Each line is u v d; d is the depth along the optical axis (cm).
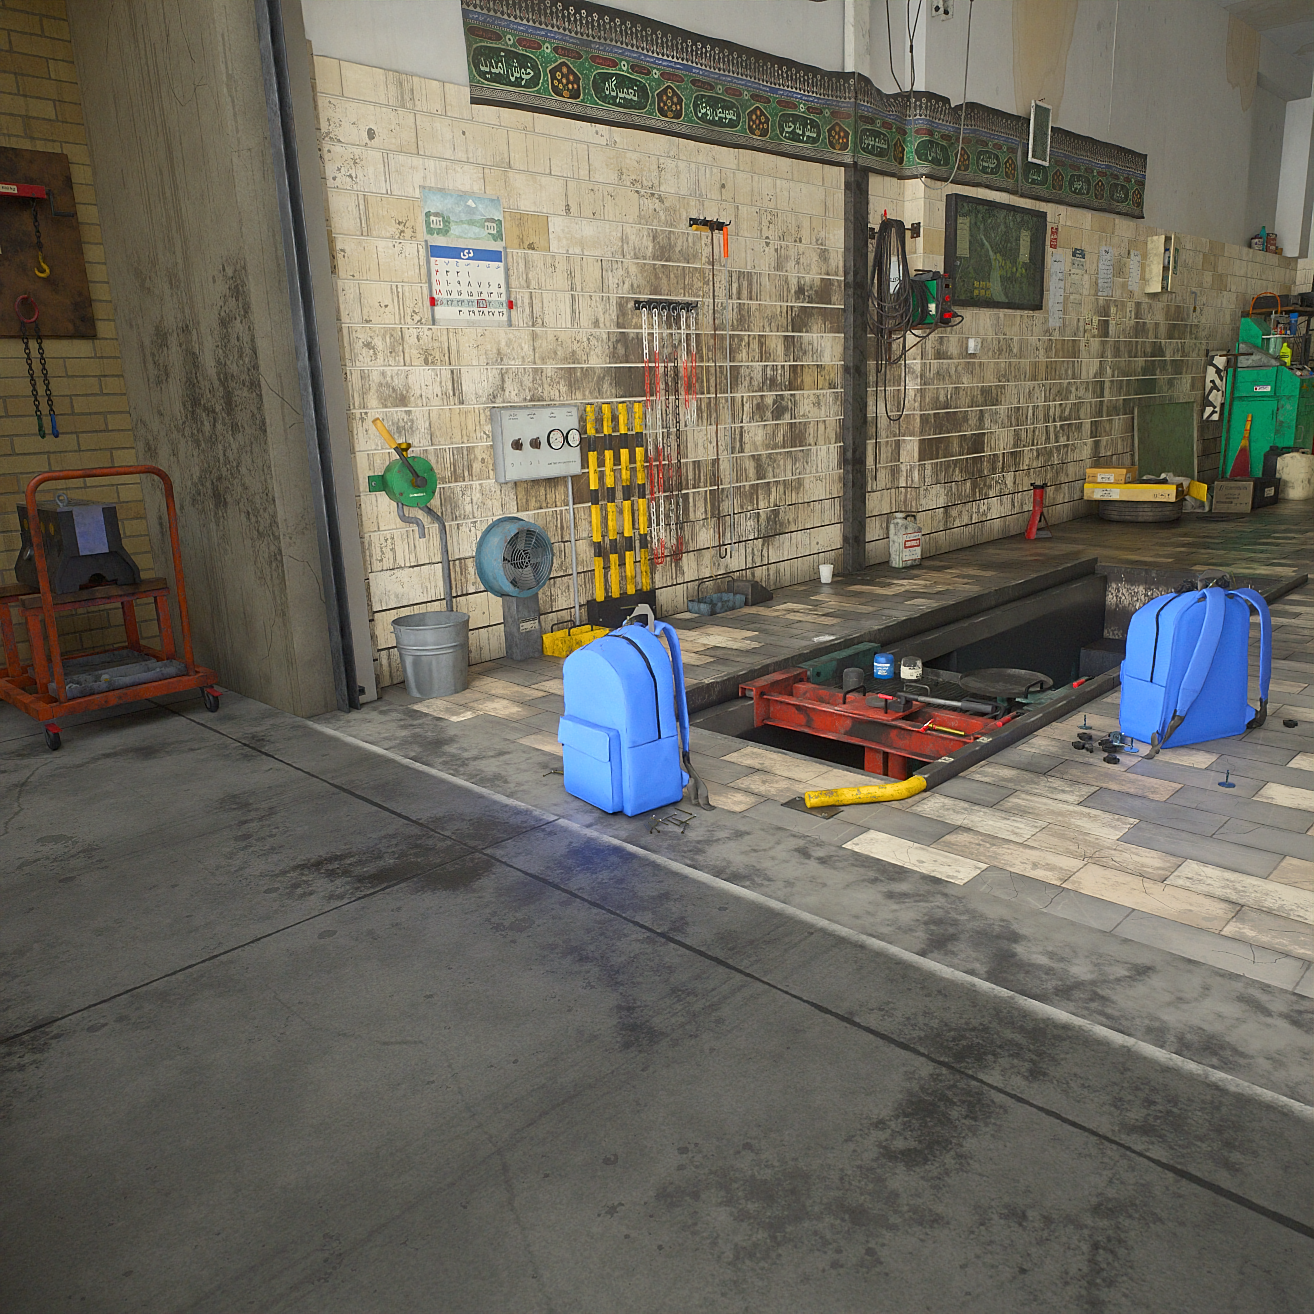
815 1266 122.4
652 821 252.4
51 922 213.8
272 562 341.2
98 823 265.2
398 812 264.4
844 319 549.0
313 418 328.8
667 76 437.8
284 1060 165.3
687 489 482.8
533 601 414.1
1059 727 308.6
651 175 440.0
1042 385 697.2
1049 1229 126.3
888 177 560.5
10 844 254.2
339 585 347.3
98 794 285.6
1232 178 901.7
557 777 284.4
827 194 525.6
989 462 660.0
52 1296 122.5
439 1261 125.3
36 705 324.9
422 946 198.4
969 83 585.9
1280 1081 151.0
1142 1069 154.8
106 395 396.2
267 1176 140.3
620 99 421.4
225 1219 133.1
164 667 362.0
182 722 349.4
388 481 365.4
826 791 255.9
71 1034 174.6
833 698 362.9
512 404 405.5
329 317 335.0
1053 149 660.7
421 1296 120.4
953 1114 146.9
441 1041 168.5
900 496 612.4
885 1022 168.8
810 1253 124.2
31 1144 148.4
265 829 257.0
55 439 386.0
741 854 232.3
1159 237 781.2
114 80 353.0
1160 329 829.2
